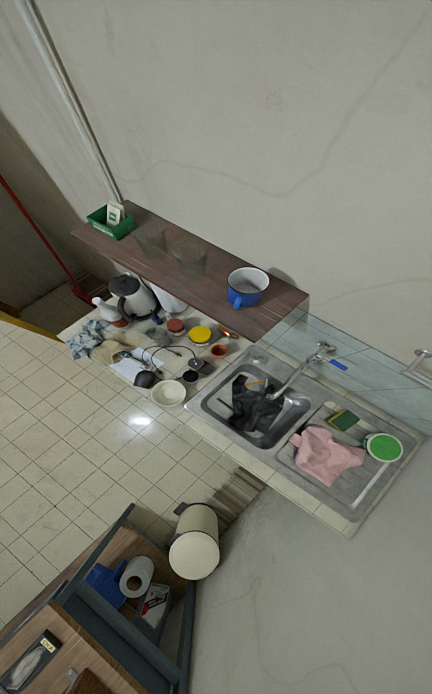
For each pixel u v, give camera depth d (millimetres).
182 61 313
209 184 468
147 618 1075
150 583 1275
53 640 761
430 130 242
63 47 393
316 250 459
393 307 472
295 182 367
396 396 787
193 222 607
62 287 2177
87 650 763
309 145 314
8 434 1748
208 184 470
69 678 739
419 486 807
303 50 244
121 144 512
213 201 502
